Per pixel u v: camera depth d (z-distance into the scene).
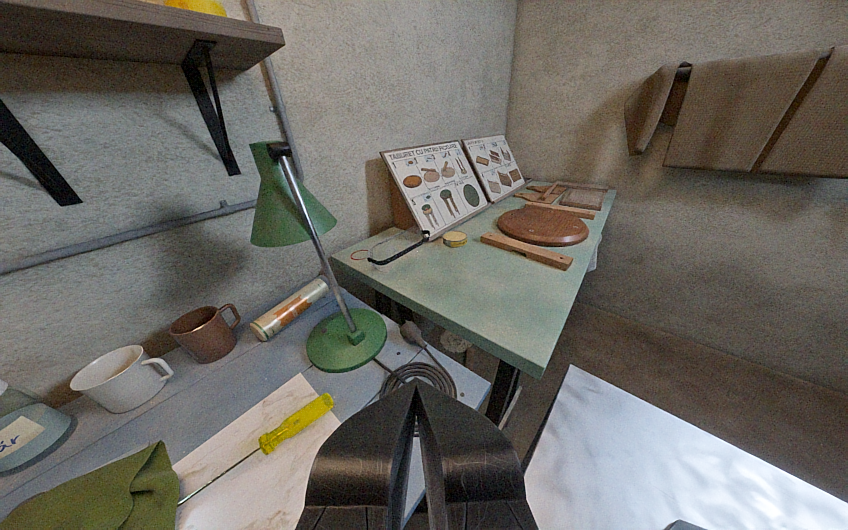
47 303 0.363
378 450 0.057
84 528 0.250
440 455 0.056
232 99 0.465
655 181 1.094
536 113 1.295
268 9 0.462
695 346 1.235
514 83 1.298
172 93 0.401
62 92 0.320
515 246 0.671
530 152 1.405
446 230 0.804
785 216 0.880
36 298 0.353
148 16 0.250
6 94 0.289
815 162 0.729
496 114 1.295
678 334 1.294
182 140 0.429
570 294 0.511
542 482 0.303
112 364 0.399
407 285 0.576
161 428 0.355
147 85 0.377
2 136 0.263
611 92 1.060
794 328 0.986
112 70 0.346
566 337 1.356
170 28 0.266
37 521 0.247
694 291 1.169
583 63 1.078
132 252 0.421
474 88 1.072
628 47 0.964
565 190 1.218
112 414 0.376
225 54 0.368
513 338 0.418
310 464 0.308
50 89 0.312
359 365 0.437
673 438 0.333
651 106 0.912
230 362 0.461
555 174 1.368
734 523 0.255
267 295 0.642
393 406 0.085
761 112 0.758
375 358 0.450
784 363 1.051
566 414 0.374
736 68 0.755
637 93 0.941
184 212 0.462
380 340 0.477
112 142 0.367
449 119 1.004
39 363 0.372
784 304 0.977
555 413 0.377
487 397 1.088
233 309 0.509
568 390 0.408
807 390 0.991
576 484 0.298
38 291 0.353
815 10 0.673
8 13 0.204
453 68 0.927
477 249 0.713
